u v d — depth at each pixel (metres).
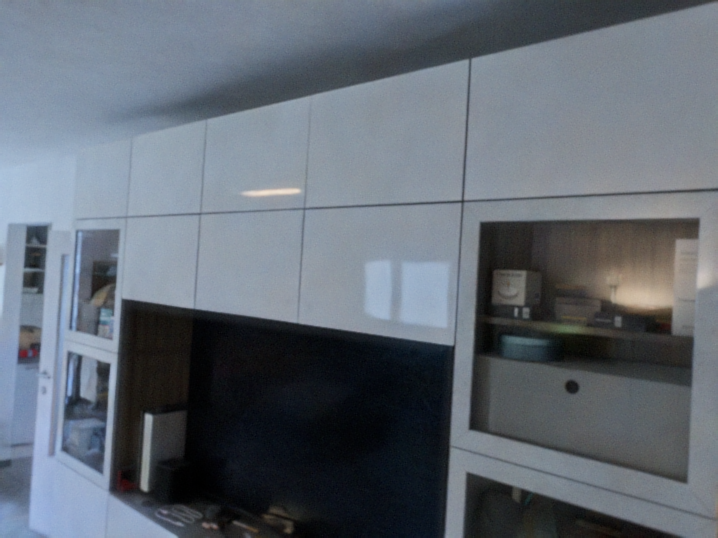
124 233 2.677
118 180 2.745
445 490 1.802
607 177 1.263
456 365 1.484
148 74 2.300
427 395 1.859
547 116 1.361
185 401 2.940
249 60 2.081
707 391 1.117
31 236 5.646
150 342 2.783
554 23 1.649
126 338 2.689
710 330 1.120
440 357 1.835
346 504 2.058
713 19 1.146
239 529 2.342
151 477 2.624
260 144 2.058
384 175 1.675
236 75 2.251
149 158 2.565
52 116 3.074
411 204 1.632
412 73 1.629
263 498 2.351
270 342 2.374
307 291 1.859
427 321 1.551
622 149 1.246
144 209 2.569
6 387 4.910
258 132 2.069
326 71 2.148
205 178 2.271
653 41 1.217
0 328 4.863
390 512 1.930
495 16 1.627
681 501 1.136
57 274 3.800
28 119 3.172
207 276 2.225
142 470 2.645
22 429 5.123
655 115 1.206
